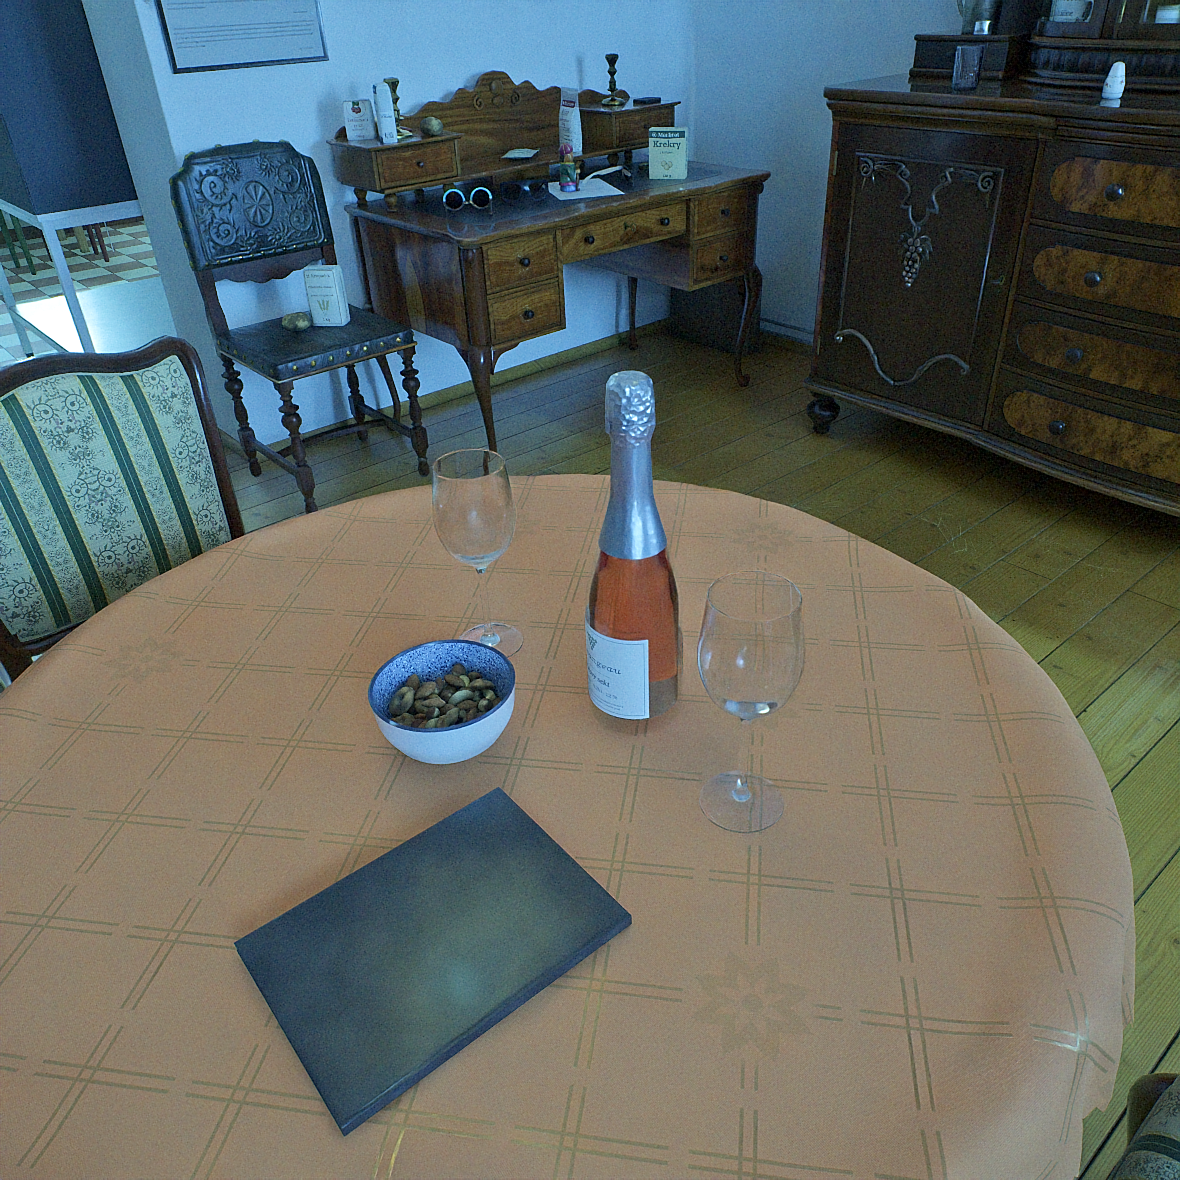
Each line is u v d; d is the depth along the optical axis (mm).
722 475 3015
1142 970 1502
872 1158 553
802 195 3639
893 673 929
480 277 2668
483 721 794
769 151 3676
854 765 825
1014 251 2483
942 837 754
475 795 811
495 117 3226
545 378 3798
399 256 2897
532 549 1156
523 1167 557
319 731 888
